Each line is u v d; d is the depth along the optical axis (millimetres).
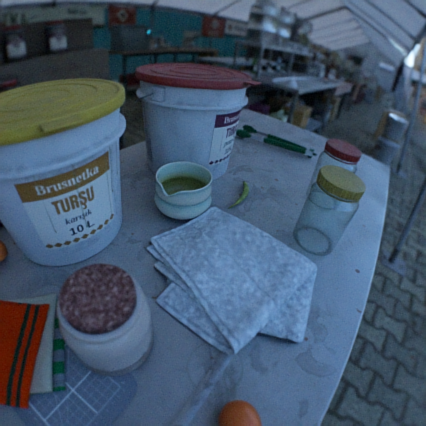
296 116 2549
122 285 232
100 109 253
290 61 2510
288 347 297
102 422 201
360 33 9793
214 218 445
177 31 4732
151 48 3924
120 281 236
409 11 2041
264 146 787
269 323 306
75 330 195
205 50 4499
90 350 200
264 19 1848
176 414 223
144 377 252
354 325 325
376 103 7720
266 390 252
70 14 2875
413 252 1626
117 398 225
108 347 204
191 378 258
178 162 491
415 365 941
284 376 266
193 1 4194
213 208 471
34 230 292
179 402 234
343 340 305
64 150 247
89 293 218
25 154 221
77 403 211
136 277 362
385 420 746
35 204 264
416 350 1008
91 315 200
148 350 263
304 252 437
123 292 226
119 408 217
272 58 3406
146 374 255
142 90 473
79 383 229
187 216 447
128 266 375
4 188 239
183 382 253
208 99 436
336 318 334
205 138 495
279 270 354
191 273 344
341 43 11949
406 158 3353
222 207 515
